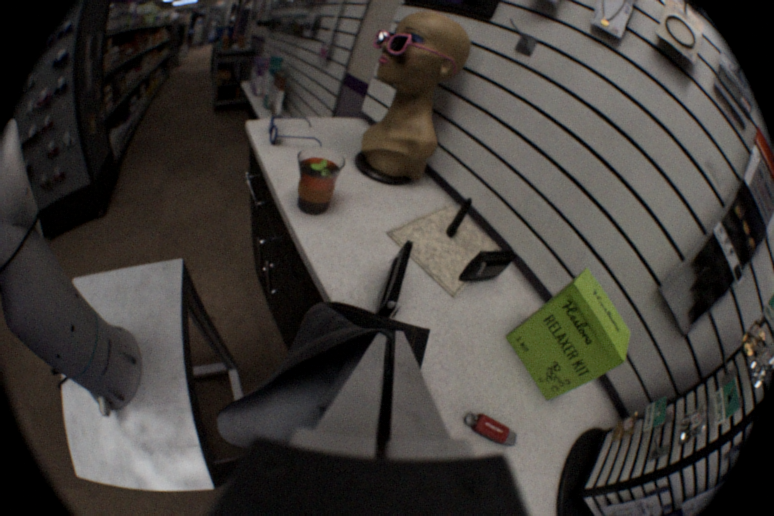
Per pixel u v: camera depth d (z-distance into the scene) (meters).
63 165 0.533
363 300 0.390
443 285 0.460
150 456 0.181
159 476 0.168
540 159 0.453
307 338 0.227
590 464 0.262
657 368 0.289
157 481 0.159
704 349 0.181
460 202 0.683
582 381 0.301
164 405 0.249
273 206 0.591
